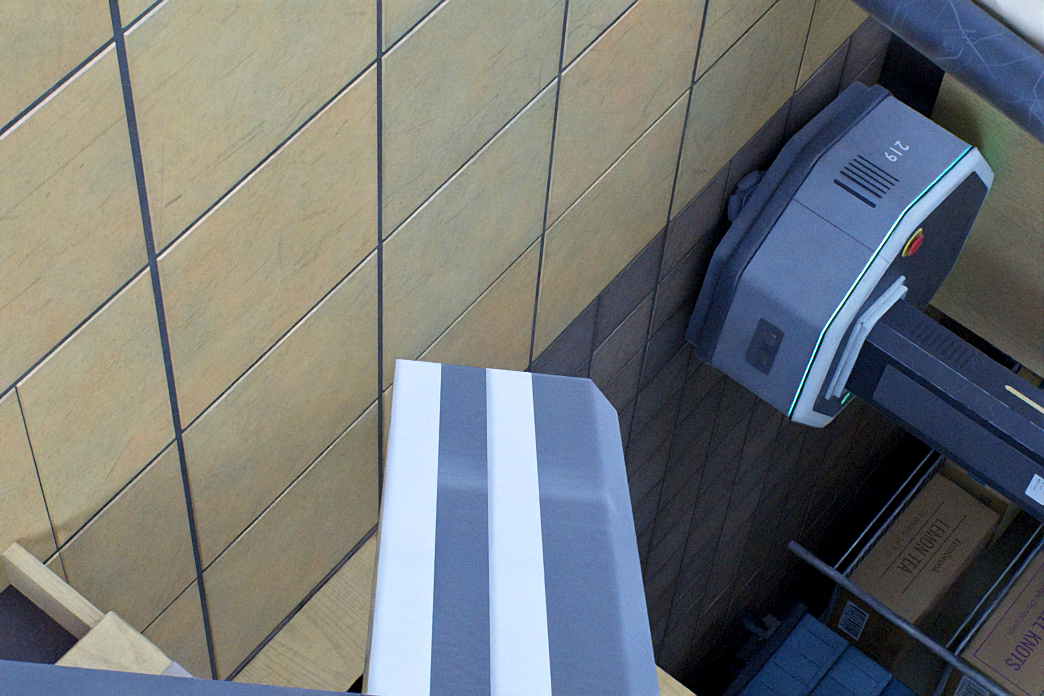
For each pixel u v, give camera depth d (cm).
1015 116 61.1
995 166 364.7
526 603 12.2
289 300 234.5
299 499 269.5
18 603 218.6
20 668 9.0
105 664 206.9
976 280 387.6
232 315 225.6
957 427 335.7
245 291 224.8
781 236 334.8
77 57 176.4
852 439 543.0
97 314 203.1
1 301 188.2
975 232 379.1
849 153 335.7
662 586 463.4
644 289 334.0
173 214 203.6
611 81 273.6
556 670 11.5
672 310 352.4
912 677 584.5
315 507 275.4
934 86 365.9
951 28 60.9
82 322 201.9
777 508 515.4
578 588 12.4
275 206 219.4
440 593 12.1
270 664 287.9
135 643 208.1
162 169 197.3
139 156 193.2
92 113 182.8
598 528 13.1
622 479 14.2
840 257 331.8
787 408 345.7
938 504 570.8
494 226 269.8
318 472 269.5
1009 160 361.5
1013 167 362.0
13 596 218.9
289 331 239.6
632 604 12.5
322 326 245.3
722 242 338.3
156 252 205.5
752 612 551.0
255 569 271.0
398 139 233.4
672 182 315.4
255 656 288.4
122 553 237.1
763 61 317.2
